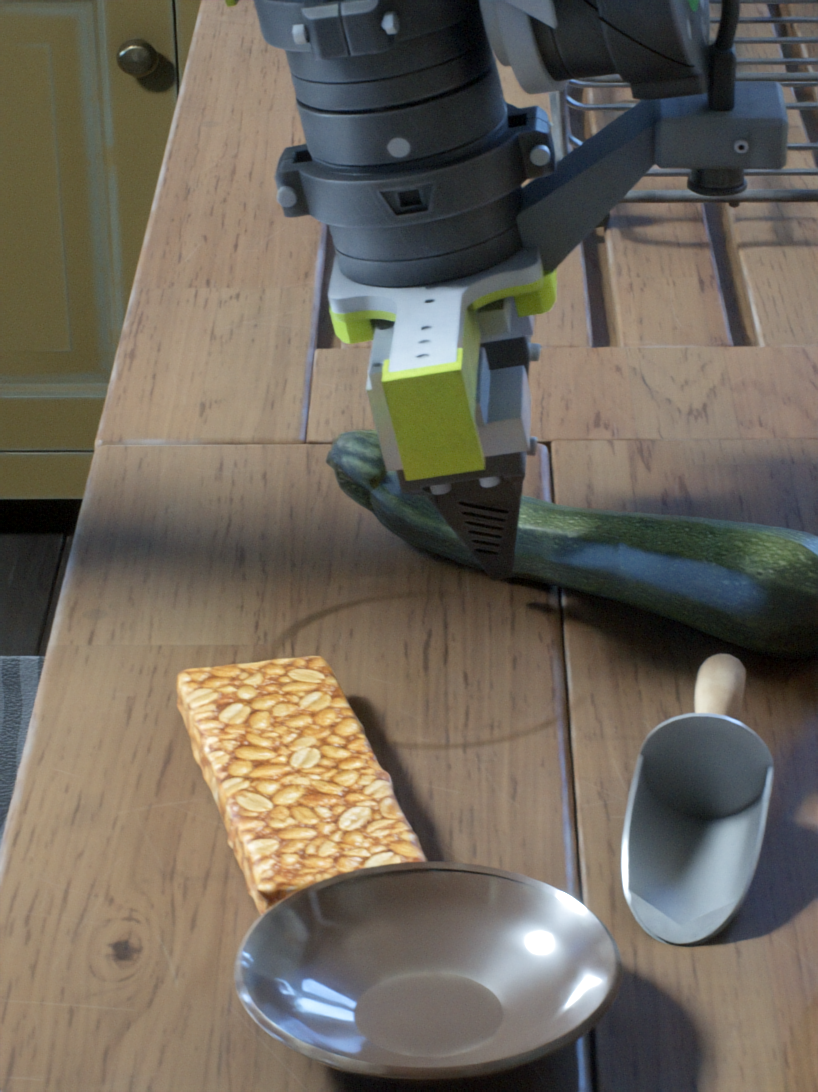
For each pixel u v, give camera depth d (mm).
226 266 1183
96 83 2629
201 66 1401
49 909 790
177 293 1160
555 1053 734
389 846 789
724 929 780
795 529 979
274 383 1085
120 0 2584
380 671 900
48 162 2658
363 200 868
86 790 842
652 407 1064
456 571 956
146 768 852
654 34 830
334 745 835
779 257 1187
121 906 791
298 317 1138
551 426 1050
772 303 1146
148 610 935
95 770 851
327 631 922
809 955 769
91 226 2693
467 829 823
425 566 959
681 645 912
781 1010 748
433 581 950
